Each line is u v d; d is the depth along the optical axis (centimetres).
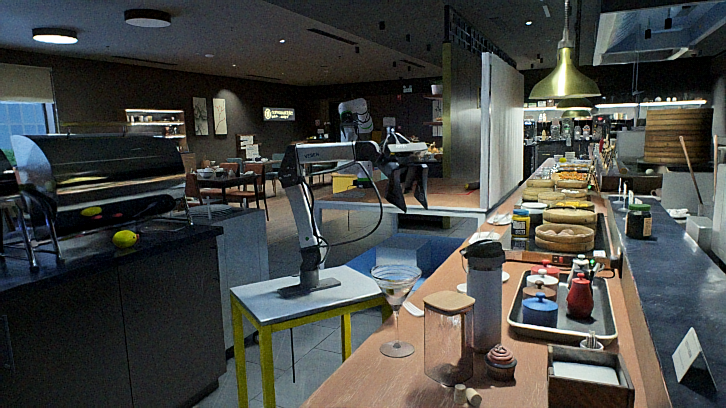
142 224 242.3
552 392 82.3
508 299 137.8
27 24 615.0
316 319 132.7
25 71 804.9
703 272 120.8
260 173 695.9
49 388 162.8
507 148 353.7
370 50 898.4
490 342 103.7
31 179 176.0
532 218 219.6
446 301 93.7
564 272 161.2
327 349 289.9
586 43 887.7
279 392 243.8
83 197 179.7
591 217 187.1
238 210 290.6
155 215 227.3
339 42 806.0
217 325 237.8
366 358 104.9
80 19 596.5
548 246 172.5
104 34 689.2
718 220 143.3
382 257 352.0
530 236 195.5
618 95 1206.0
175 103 1103.8
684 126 407.9
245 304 136.1
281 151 1499.1
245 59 967.0
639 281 115.4
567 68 194.3
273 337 308.6
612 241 196.9
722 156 793.9
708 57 1113.4
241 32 702.1
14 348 152.1
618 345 107.7
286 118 1508.0
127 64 984.4
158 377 205.4
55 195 171.0
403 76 1378.2
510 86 347.9
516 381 93.9
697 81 1129.7
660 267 125.9
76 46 775.5
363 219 698.3
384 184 430.1
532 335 112.2
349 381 95.6
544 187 296.7
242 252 274.4
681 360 73.7
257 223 286.1
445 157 604.7
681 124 409.1
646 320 92.8
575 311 121.8
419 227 632.2
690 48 576.7
